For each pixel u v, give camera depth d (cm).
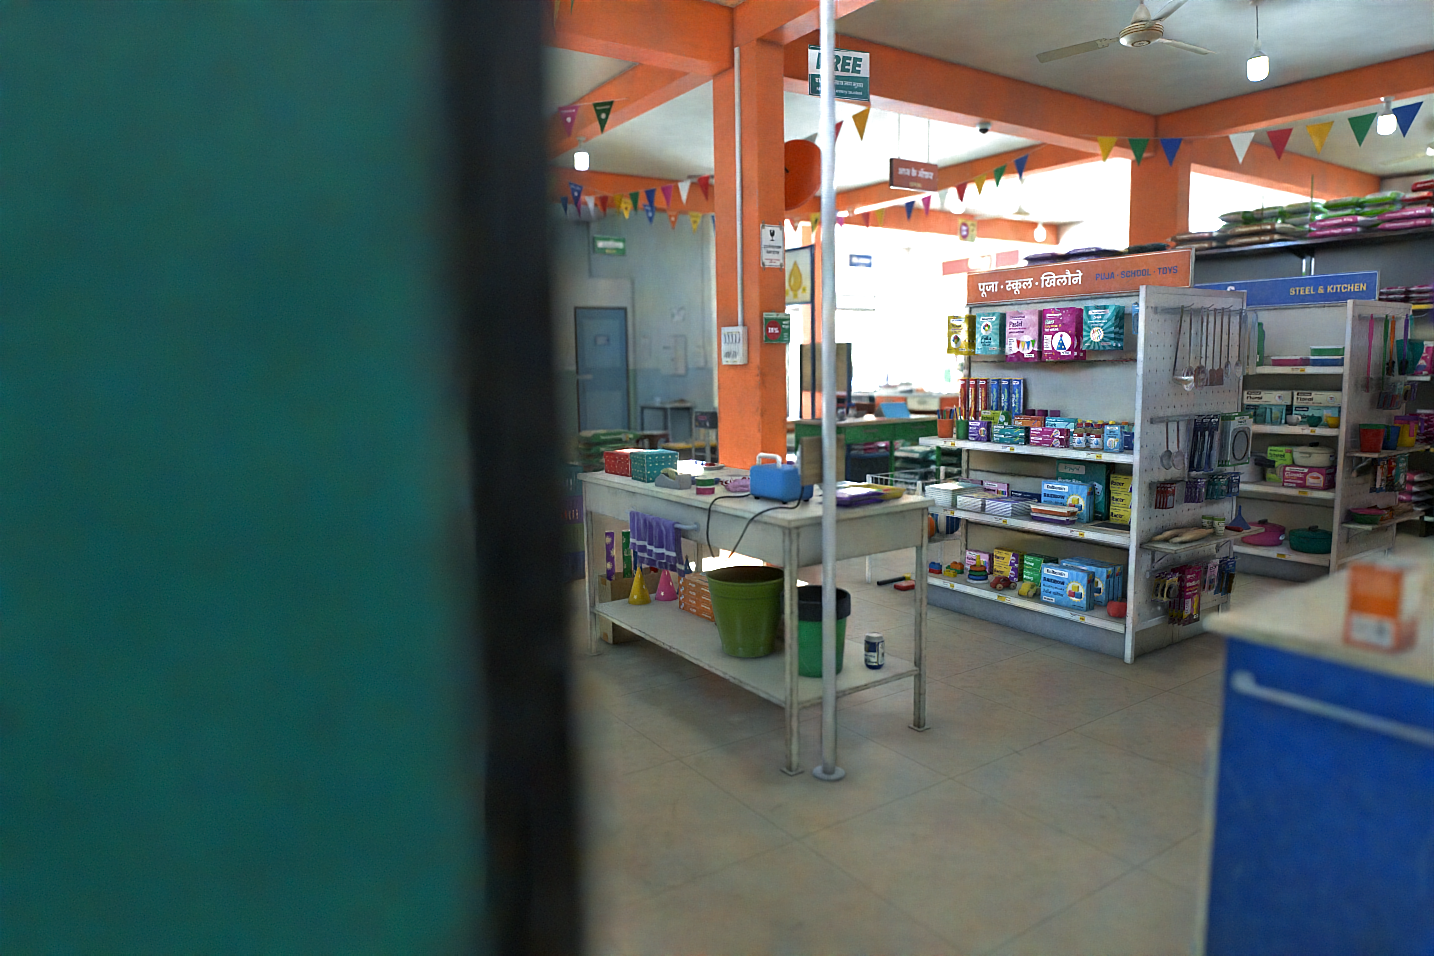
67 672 29.5
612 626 402.3
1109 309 380.5
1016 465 449.6
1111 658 371.5
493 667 39.1
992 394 449.0
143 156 29.4
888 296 1634.0
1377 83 620.6
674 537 315.6
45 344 28.4
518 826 39.3
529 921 40.1
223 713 32.3
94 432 29.4
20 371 28.1
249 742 32.9
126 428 29.9
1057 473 419.3
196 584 31.5
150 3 29.1
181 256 30.3
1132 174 780.2
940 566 457.2
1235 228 685.3
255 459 32.2
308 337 32.8
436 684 36.7
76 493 29.2
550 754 39.9
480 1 35.1
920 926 197.8
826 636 266.0
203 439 31.2
